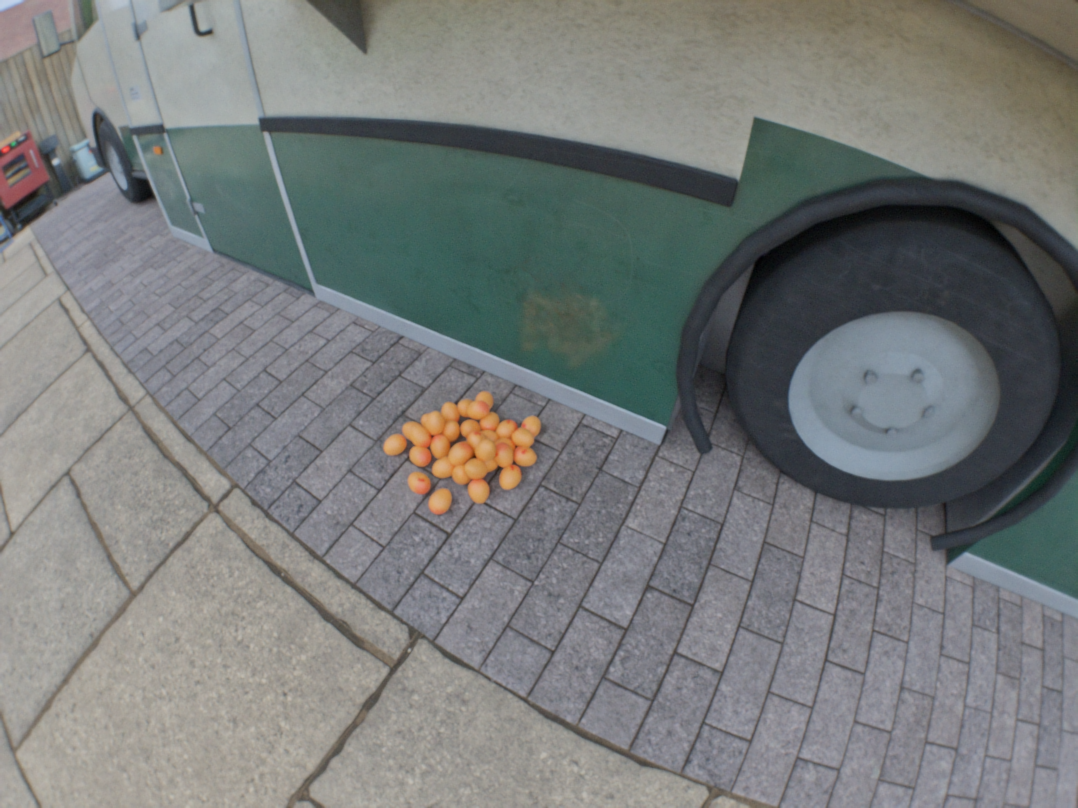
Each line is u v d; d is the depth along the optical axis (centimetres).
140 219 220.7
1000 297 46.1
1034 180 33.1
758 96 49.6
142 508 89.8
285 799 52.3
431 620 77.9
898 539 84.3
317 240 124.7
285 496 95.3
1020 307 44.6
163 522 87.9
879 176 47.1
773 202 58.0
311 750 59.3
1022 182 34.5
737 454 103.7
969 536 68.0
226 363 126.1
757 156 55.0
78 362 128.5
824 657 69.5
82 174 318.0
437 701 67.6
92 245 204.5
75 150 292.8
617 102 60.2
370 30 69.6
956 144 38.1
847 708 61.3
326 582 82.0
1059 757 37.0
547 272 89.5
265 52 84.4
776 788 53.6
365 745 61.2
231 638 71.8
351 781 56.5
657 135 60.7
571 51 57.8
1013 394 51.8
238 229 148.4
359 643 74.4
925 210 53.1
